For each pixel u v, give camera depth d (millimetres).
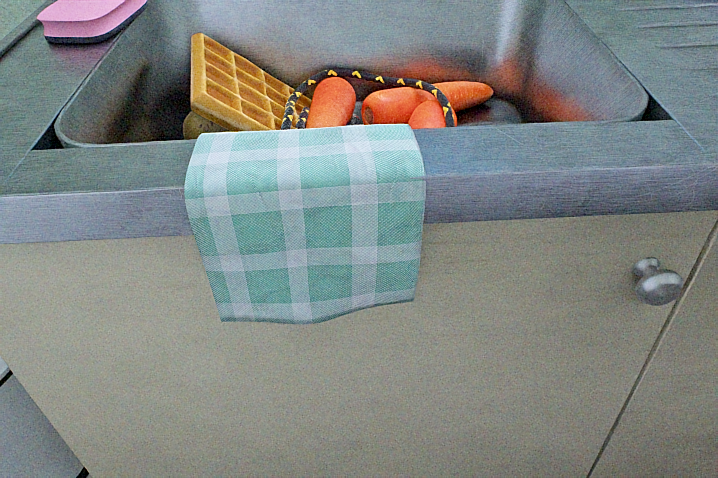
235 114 519
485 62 688
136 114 542
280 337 482
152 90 588
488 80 701
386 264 364
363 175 326
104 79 483
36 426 939
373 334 483
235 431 582
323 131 372
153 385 523
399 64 688
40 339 474
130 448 599
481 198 338
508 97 696
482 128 374
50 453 984
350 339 487
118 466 624
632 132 364
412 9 649
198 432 581
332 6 645
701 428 612
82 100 443
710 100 393
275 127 571
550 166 329
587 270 440
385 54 680
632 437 619
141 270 424
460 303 461
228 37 662
